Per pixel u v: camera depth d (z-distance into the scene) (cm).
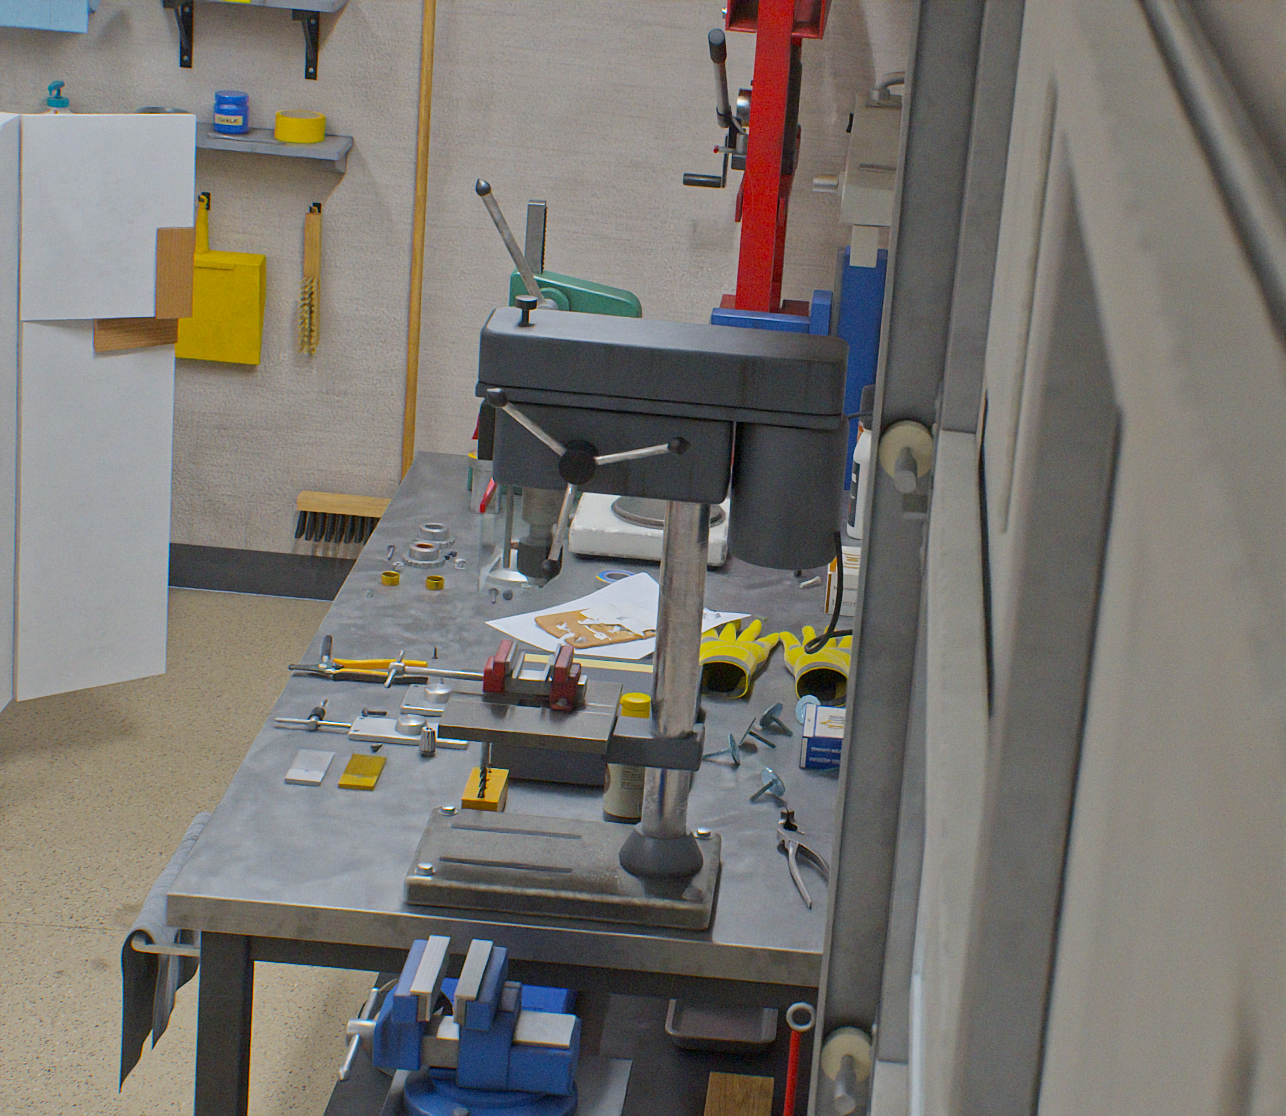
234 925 332.0
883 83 413.8
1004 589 192.9
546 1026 310.8
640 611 426.9
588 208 661.0
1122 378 82.0
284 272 667.5
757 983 335.9
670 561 329.2
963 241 238.7
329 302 669.0
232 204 663.8
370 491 680.6
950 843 166.7
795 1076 269.9
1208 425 64.7
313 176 661.4
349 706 385.4
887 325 249.3
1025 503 119.9
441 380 672.9
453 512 461.8
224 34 653.6
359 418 676.0
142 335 572.1
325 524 683.1
